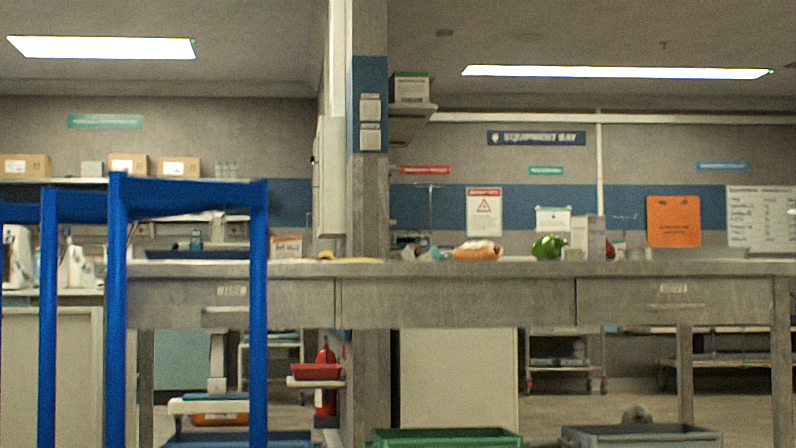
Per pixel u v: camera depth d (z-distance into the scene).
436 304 2.860
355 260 3.041
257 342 2.099
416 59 8.516
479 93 9.882
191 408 6.626
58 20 7.269
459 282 2.870
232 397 6.667
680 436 3.015
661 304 2.913
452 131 9.953
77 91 9.258
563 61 8.619
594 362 9.925
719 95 10.090
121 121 9.284
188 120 9.341
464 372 4.751
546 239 3.173
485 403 4.750
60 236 9.169
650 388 9.926
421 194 9.886
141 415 3.473
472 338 4.765
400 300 2.852
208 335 8.651
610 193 10.049
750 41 7.987
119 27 7.465
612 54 8.384
